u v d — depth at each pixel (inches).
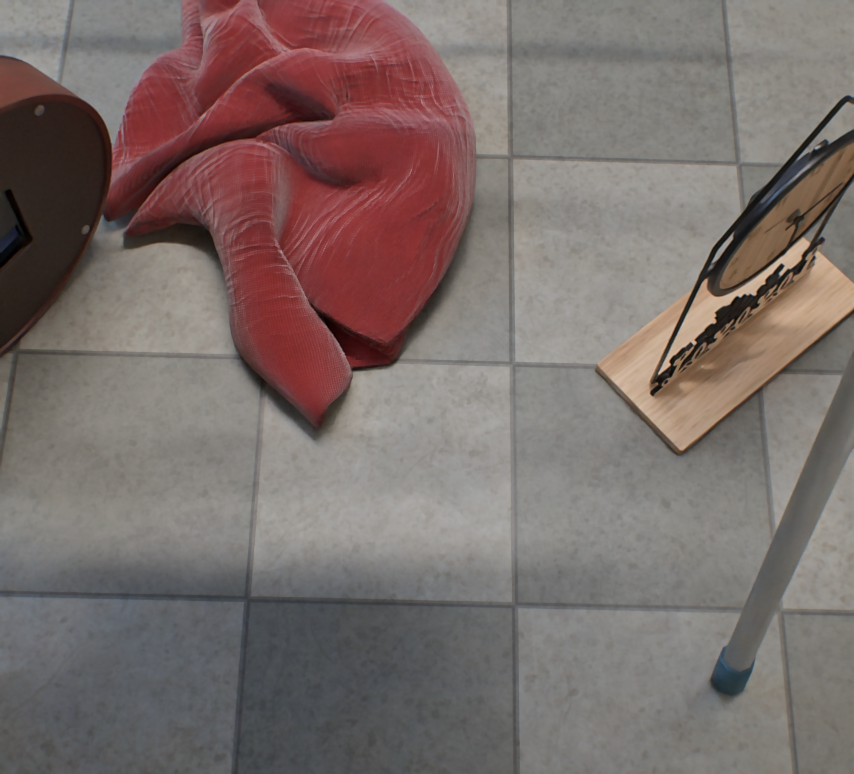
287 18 34.27
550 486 31.02
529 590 29.98
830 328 32.69
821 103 35.71
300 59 31.88
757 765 28.55
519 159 34.70
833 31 36.72
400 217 31.51
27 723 28.47
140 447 31.12
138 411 31.49
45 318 32.42
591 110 35.40
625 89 35.72
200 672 29.02
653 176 34.61
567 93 35.61
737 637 27.40
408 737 28.58
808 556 30.50
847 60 36.32
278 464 31.05
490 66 35.90
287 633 29.42
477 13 36.62
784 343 32.37
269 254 30.76
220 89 33.33
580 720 28.83
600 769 28.42
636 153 34.89
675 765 28.50
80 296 32.70
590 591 30.01
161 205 32.51
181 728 28.52
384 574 30.04
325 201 31.82
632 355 32.12
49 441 31.12
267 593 29.78
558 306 32.96
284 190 31.67
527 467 31.19
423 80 32.69
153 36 35.99
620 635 29.62
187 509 30.53
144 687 28.85
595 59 36.10
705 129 35.26
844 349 32.70
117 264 33.09
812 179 26.42
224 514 30.51
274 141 32.17
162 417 31.45
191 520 30.43
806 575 30.31
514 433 31.54
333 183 31.96
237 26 33.30
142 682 28.89
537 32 36.41
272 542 30.27
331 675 29.07
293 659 29.19
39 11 36.22
